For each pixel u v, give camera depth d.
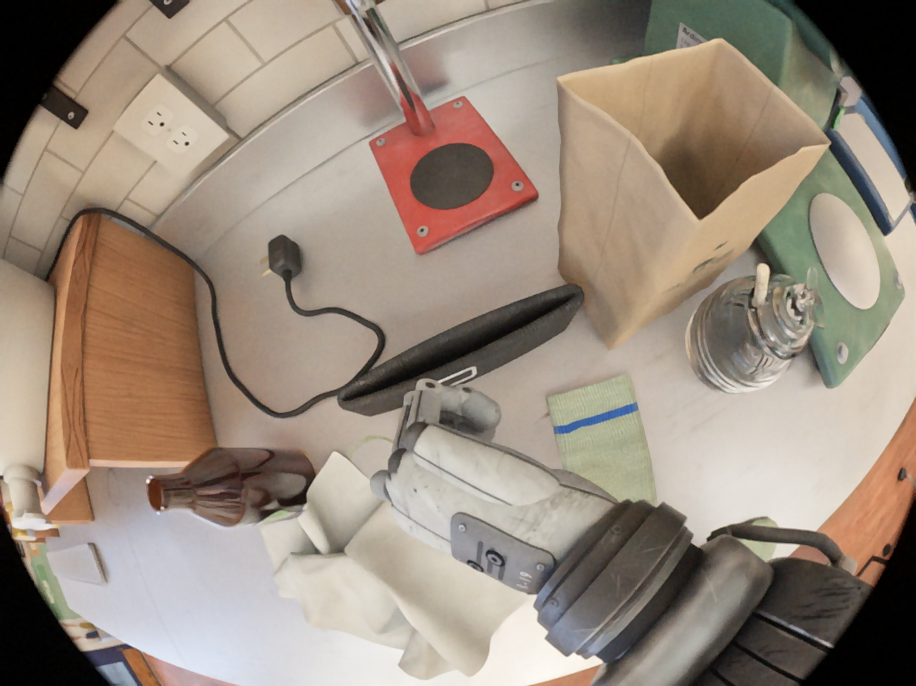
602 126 0.110
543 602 0.097
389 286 0.325
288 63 0.255
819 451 0.197
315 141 0.349
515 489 0.114
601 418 0.253
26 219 0.166
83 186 0.214
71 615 0.788
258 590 0.299
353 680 0.255
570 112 0.120
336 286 0.340
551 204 0.304
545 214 0.303
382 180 0.354
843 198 0.194
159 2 0.106
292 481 0.270
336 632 0.271
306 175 0.386
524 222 0.306
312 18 0.218
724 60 0.108
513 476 0.116
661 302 0.217
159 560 0.344
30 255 0.206
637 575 0.080
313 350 0.332
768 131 0.112
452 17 0.270
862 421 0.182
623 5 0.263
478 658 0.209
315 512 0.271
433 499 0.126
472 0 0.253
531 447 0.269
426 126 0.328
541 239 0.300
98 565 0.389
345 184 0.366
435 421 0.141
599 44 0.326
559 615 0.089
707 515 0.222
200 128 0.241
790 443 0.210
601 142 0.119
